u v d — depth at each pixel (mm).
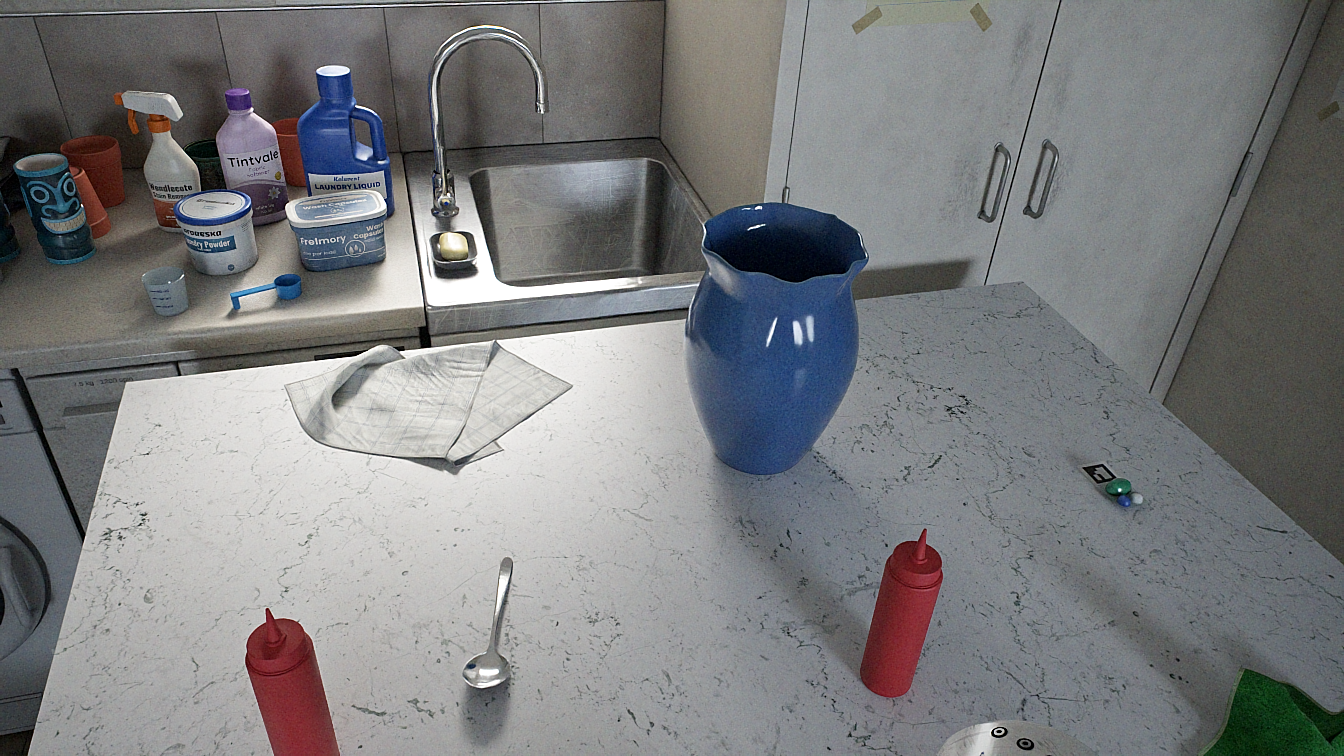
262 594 1060
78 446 1597
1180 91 1739
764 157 1609
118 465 1217
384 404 1327
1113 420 1389
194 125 1937
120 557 1094
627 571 1112
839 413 1372
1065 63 1643
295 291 1579
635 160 2119
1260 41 1723
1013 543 1178
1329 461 1826
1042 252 1868
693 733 945
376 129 1751
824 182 1650
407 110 2031
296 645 797
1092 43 1634
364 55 1947
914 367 1474
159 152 1664
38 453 1585
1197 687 1017
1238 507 1250
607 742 933
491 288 1644
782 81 1521
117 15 1793
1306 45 1750
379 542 1131
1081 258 1903
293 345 1594
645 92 2145
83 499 1655
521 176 2070
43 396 1527
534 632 1035
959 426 1361
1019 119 1682
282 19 1870
